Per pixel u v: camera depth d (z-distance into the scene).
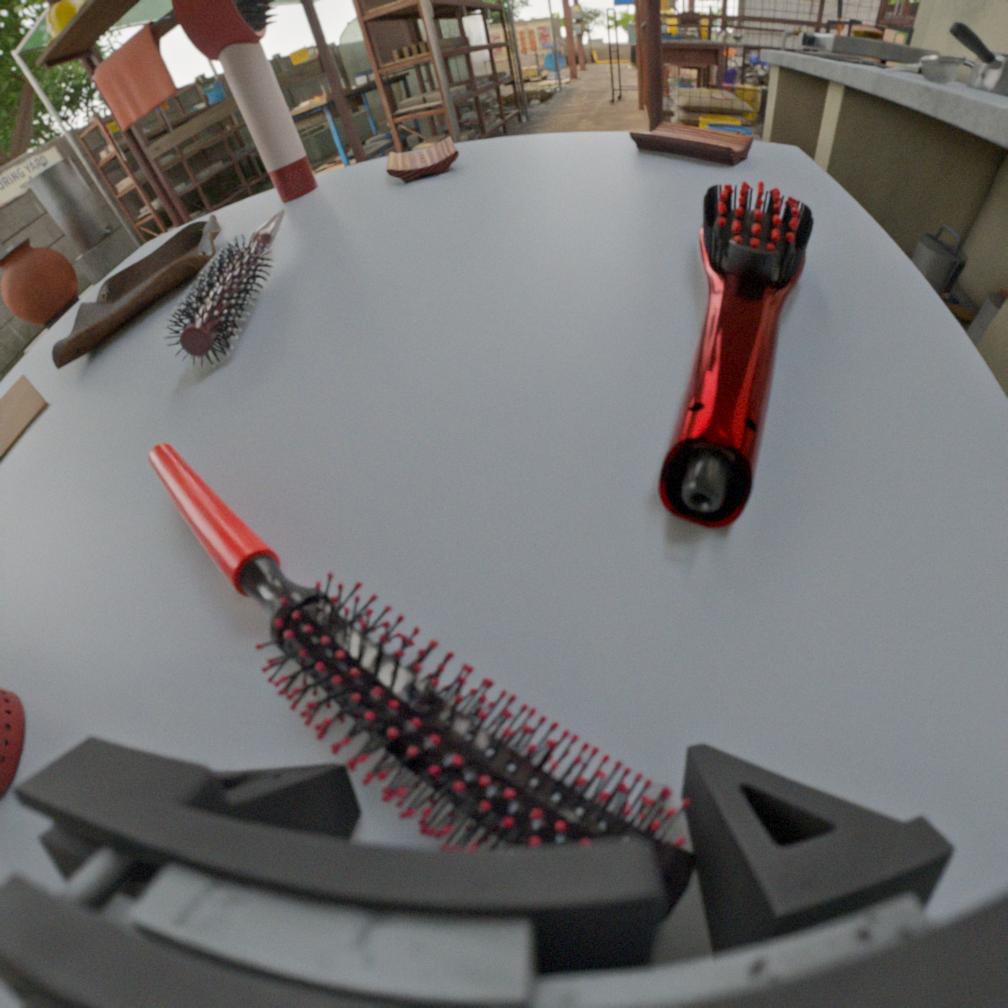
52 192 1.038
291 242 0.353
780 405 0.147
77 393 0.303
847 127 0.598
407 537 0.145
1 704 0.117
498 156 0.401
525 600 0.126
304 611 0.104
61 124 2.246
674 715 0.100
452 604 0.129
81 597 0.159
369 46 1.951
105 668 0.135
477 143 0.465
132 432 0.227
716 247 0.180
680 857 0.063
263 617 0.137
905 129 0.539
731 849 0.053
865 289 0.182
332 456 0.172
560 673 0.112
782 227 0.184
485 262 0.242
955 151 0.517
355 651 0.097
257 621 0.137
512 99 4.769
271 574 0.117
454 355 0.193
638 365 0.170
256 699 0.121
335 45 5.318
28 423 0.303
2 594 0.175
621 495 0.139
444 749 0.081
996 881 0.050
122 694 0.127
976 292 0.649
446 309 0.217
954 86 0.336
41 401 0.322
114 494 0.196
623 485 0.141
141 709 0.123
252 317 0.270
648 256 0.220
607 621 0.118
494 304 0.212
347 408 0.187
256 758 0.110
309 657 0.090
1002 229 0.528
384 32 2.980
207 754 0.112
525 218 0.274
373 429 0.176
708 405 0.120
